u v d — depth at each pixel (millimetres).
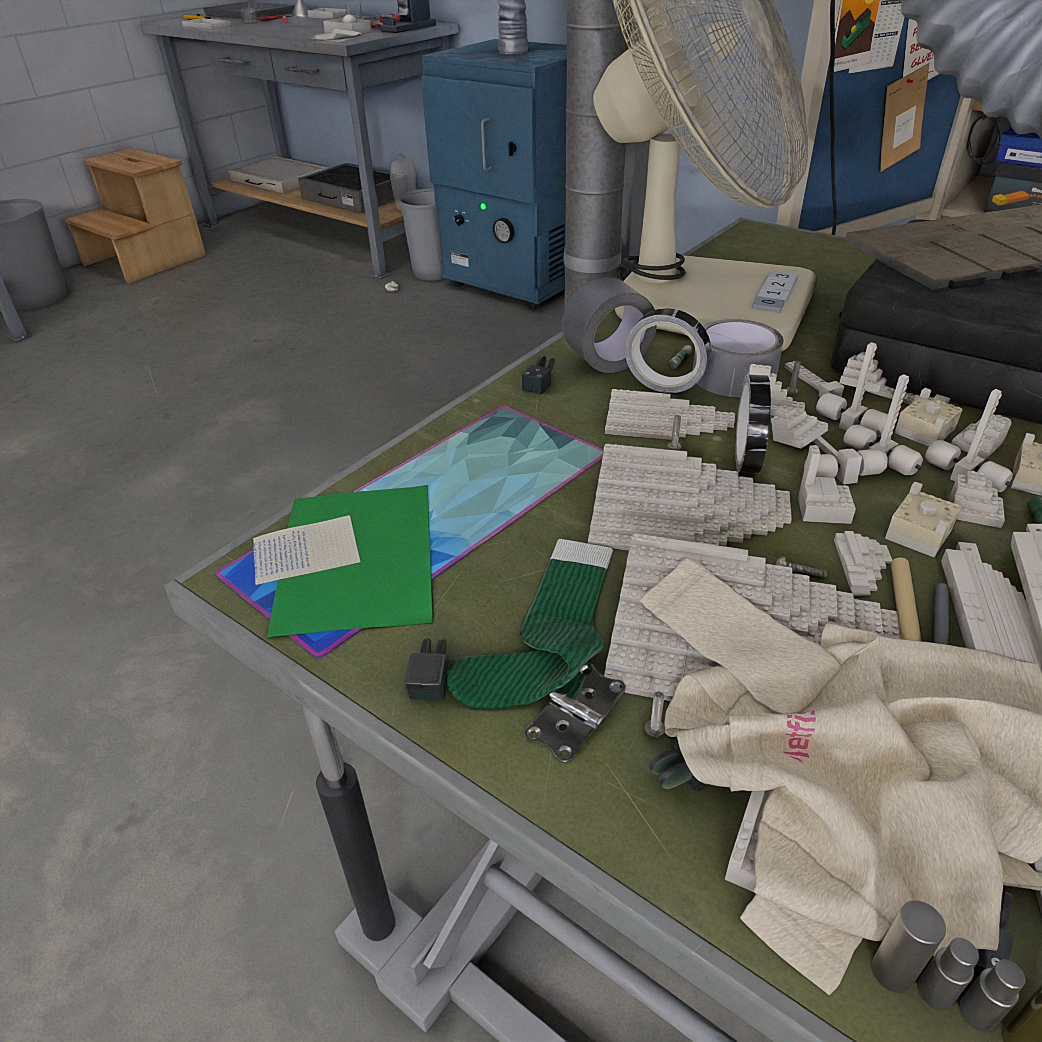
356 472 920
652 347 1143
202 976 1253
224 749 1582
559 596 744
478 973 1205
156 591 1946
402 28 3088
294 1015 1206
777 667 642
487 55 2804
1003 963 440
